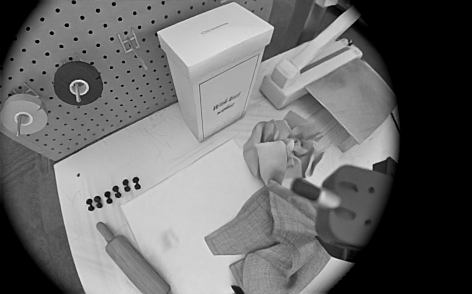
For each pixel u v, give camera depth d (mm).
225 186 379
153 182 396
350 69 419
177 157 417
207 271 311
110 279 313
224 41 230
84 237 352
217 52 221
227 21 250
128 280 311
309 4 493
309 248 211
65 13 214
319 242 196
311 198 94
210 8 320
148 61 350
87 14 232
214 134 434
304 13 527
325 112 439
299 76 419
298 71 366
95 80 257
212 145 424
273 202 275
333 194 94
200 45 230
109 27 263
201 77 247
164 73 395
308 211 322
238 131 435
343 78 407
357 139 334
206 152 417
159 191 385
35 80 261
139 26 310
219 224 347
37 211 1255
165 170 406
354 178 96
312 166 361
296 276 271
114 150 439
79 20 232
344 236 83
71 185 406
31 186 1354
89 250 339
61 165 432
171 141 437
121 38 287
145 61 347
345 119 357
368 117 354
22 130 248
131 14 264
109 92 362
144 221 360
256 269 296
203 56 220
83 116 375
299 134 392
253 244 307
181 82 292
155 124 463
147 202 377
